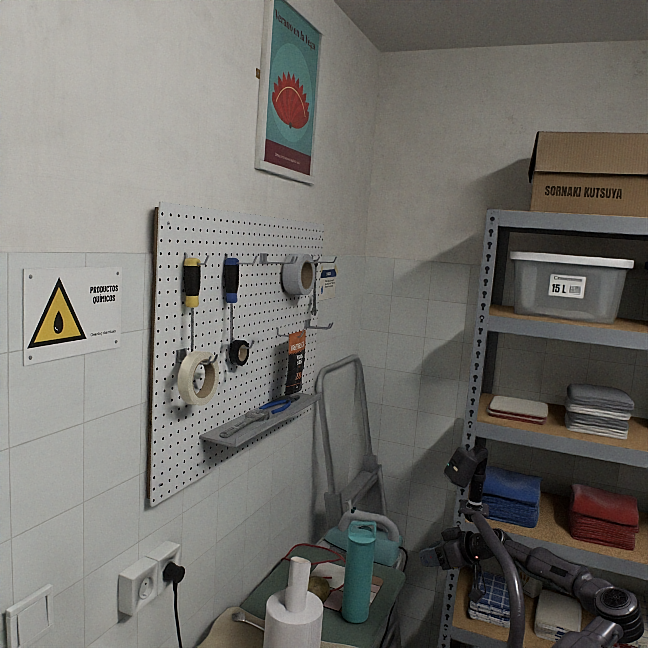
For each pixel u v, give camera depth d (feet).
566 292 5.634
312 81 5.465
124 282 3.427
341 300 6.875
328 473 6.376
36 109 2.752
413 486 7.573
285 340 5.399
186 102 3.809
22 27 2.620
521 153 6.686
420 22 6.147
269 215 5.057
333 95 6.030
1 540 2.808
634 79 6.144
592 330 5.332
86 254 3.124
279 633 4.005
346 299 7.031
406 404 7.506
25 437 2.883
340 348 7.038
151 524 3.939
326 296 6.407
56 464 3.093
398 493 7.666
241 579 5.298
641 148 5.169
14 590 2.911
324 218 6.194
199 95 3.929
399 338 7.459
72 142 2.981
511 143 6.719
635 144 5.189
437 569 7.547
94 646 3.524
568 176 5.451
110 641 3.662
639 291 6.300
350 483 7.214
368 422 7.613
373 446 7.746
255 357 4.894
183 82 3.754
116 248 3.376
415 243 7.291
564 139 5.410
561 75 6.431
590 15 5.581
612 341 5.272
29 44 2.667
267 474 5.555
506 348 6.935
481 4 5.562
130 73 3.302
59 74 2.848
